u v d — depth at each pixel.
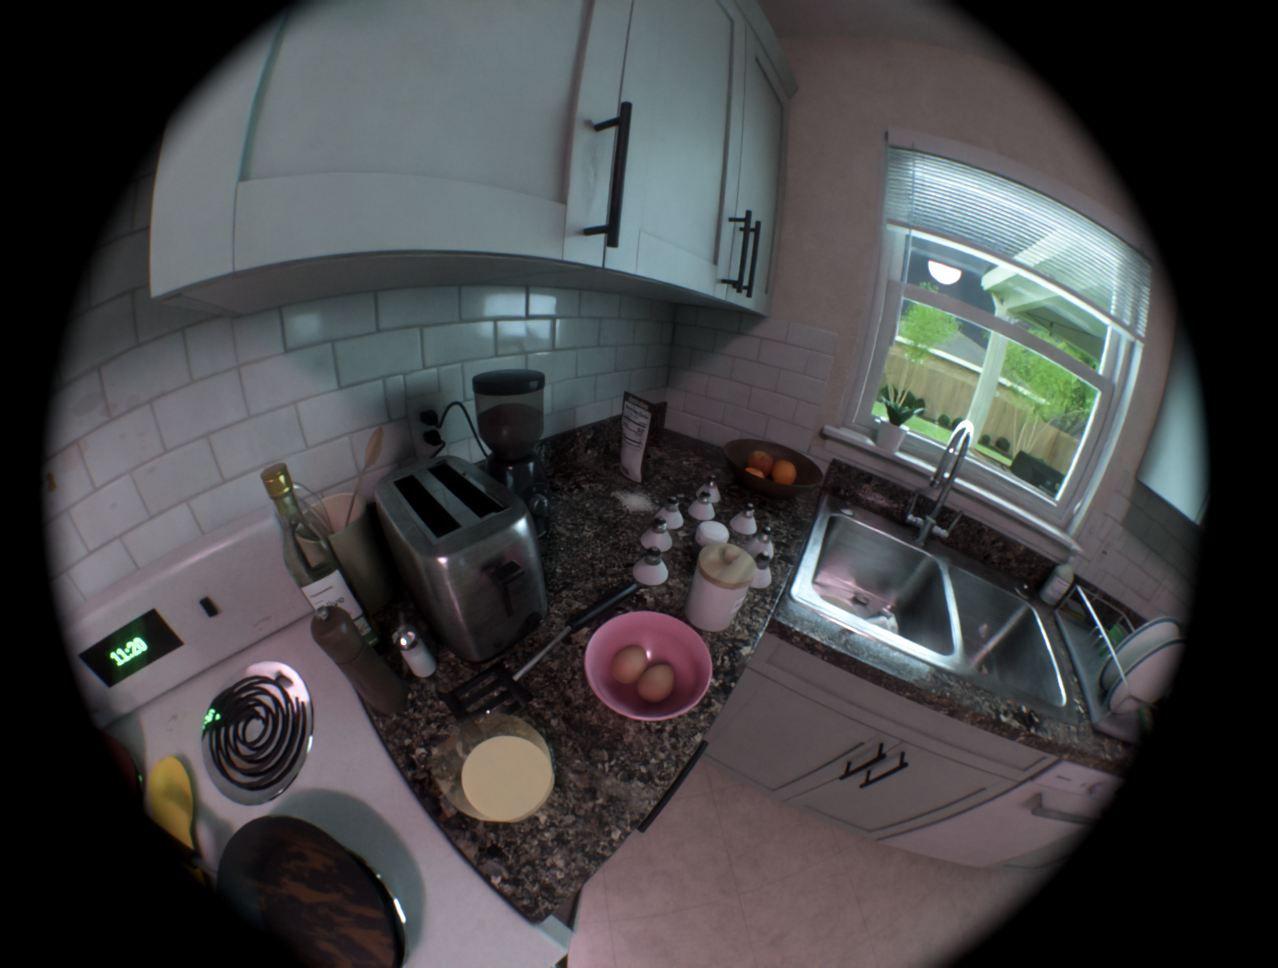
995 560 0.574
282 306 0.259
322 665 0.303
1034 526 0.454
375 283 0.294
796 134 0.534
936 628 0.479
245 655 0.253
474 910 0.114
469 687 0.337
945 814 0.304
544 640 0.422
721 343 0.975
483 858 0.165
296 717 0.218
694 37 0.204
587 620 0.426
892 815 0.424
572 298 0.685
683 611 0.491
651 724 0.327
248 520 0.274
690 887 0.502
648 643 0.409
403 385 0.471
